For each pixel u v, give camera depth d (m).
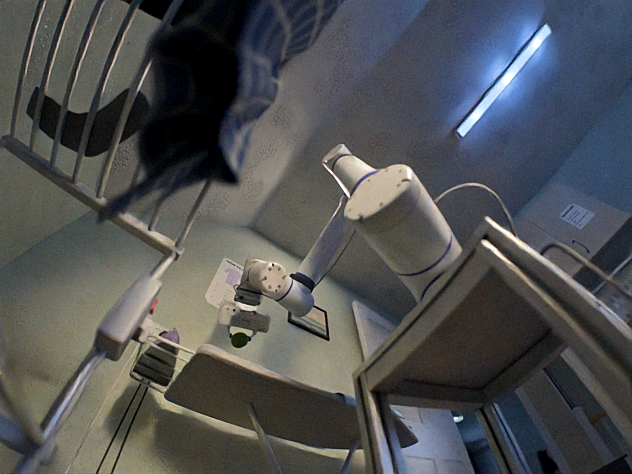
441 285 0.307
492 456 4.927
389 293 2.430
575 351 0.133
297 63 1.200
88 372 0.253
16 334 0.551
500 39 1.294
